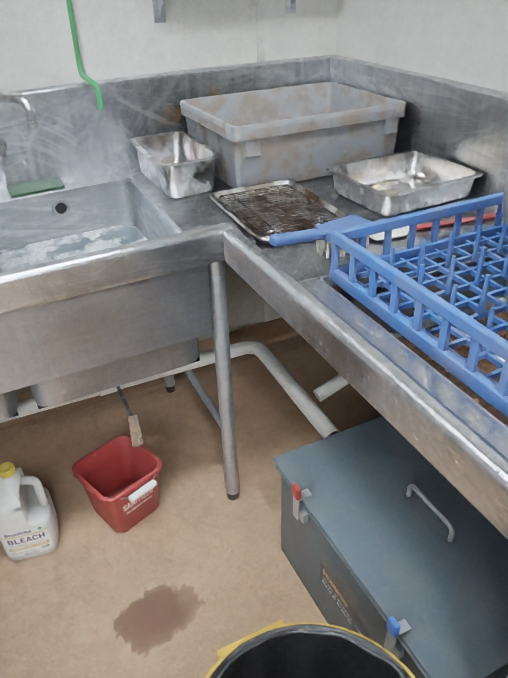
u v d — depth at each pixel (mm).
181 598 1485
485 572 1127
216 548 1611
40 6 1501
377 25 1716
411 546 1185
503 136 1331
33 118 1301
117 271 1144
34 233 1614
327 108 1908
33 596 1497
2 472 1476
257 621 1426
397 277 904
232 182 1530
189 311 1317
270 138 1462
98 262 1116
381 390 792
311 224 1275
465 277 1248
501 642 1006
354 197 1417
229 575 1538
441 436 693
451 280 1002
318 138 1524
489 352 869
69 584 1526
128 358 1354
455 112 1446
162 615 1446
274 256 1194
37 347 1192
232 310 2303
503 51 1341
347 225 1168
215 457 1907
